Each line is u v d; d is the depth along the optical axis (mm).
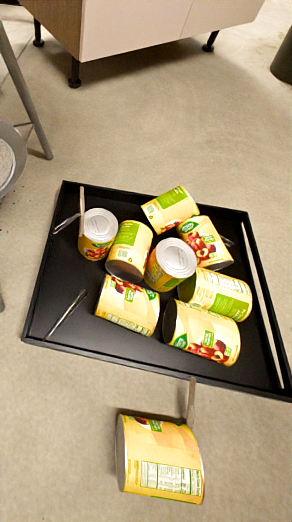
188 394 432
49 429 400
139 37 813
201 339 415
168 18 811
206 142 810
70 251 569
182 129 844
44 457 381
